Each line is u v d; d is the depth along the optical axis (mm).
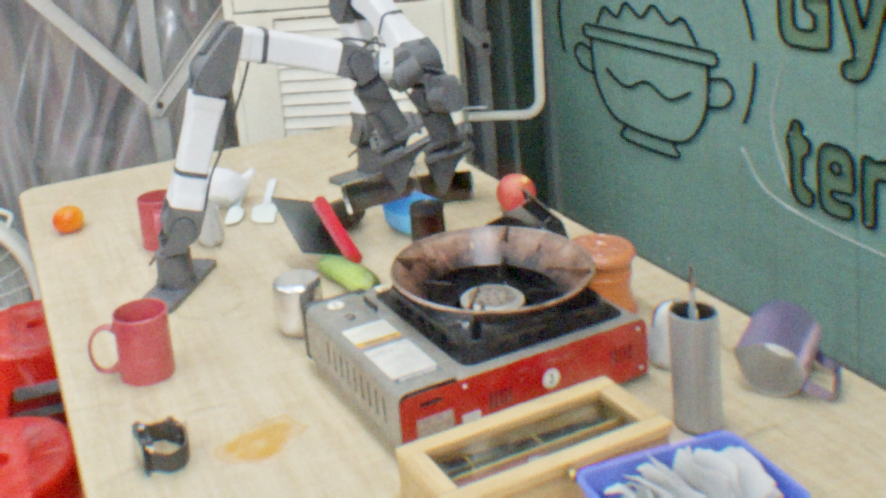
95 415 1369
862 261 2076
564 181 3122
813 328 1270
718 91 2404
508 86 3323
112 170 4538
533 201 1704
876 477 1078
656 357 1322
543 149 3215
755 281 2386
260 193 2178
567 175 3100
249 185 2115
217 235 1900
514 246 1461
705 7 2402
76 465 1777
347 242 1772
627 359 1289
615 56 2771
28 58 4358
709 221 2508
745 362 1279
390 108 1778
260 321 1589
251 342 1524
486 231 1488
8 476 1753
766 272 2346
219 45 1662
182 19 3927
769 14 2213
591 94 2909
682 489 934
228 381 1419
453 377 1194
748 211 2371
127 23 3988
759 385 1259
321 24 2666
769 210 2306
